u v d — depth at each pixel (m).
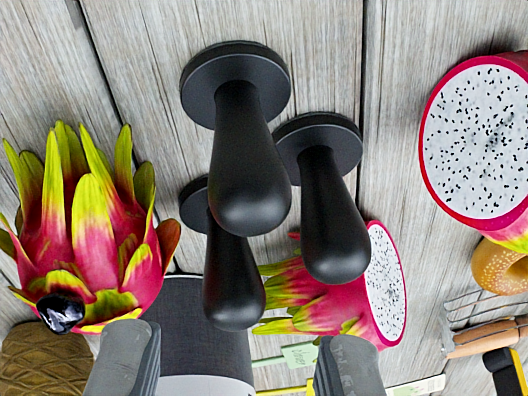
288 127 0.350
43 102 0.318
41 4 0.268
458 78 0.326
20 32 0.278
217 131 0.294
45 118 0.327
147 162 0.364
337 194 0.334
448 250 0.502
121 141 0.331
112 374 0.120
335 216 0.321
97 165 0.311
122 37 0.291
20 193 0.318
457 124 0.326
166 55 0.305
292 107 0.346
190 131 0.351
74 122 0.333
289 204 0.275
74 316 0.302
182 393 0.415
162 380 0.421
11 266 0.442
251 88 0.311
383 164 0.398
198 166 0.377
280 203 0.269
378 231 0.436
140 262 0.326
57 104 0.320
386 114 0.360
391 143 0.382
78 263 0.317
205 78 0.307
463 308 0.607
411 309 0.588
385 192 0.423
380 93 0.345
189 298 0.462
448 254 0.508
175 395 0.414
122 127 0.327
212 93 0.316
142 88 0.320
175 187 0.391
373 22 0.304
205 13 0.287
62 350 0.498
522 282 0.505
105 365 0.123
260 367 0.660
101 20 0.281
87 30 0.296
